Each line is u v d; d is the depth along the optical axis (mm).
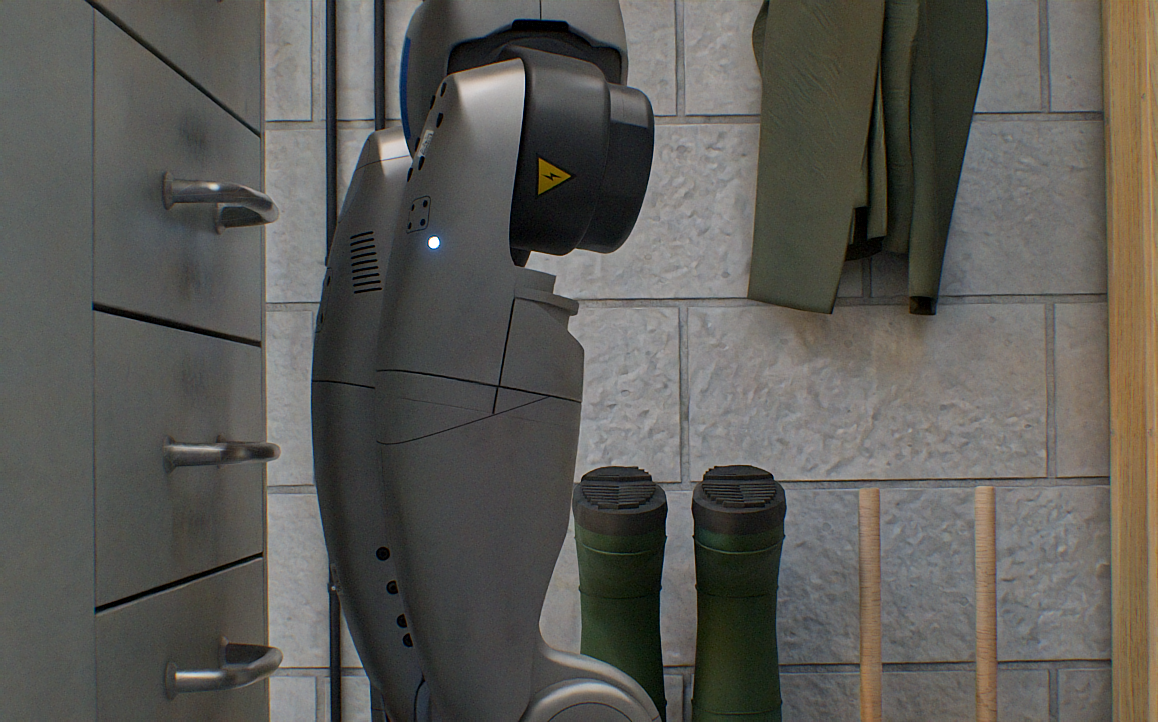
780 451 2845
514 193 1160
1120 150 2797
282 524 2855
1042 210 2847
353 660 2848
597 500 2519
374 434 1371
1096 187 2847
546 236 1179
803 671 2839
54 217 1015
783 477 2844
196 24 1357
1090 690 2827
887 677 2833
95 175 1095
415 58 1285
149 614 1206
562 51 1263
